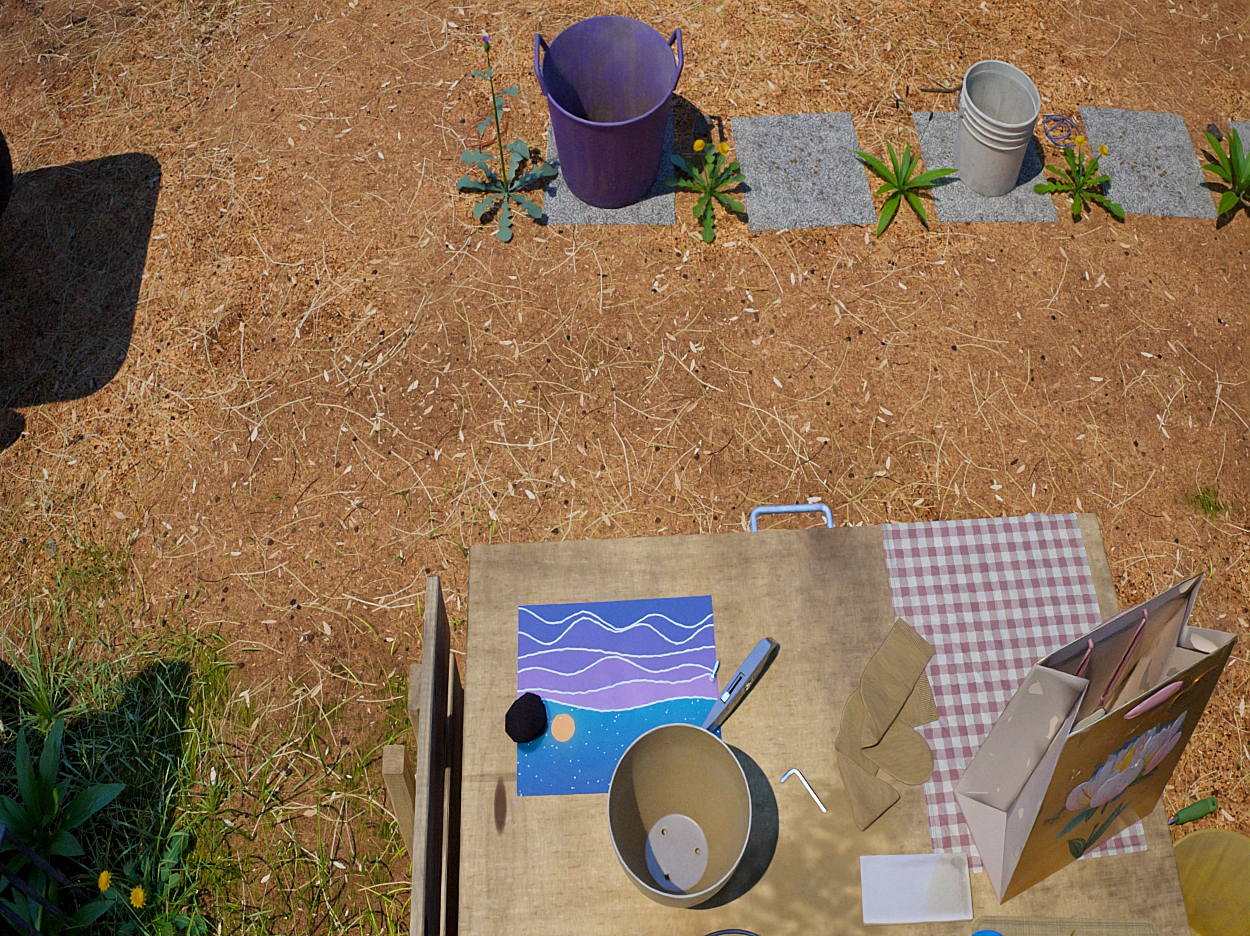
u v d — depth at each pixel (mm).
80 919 2253
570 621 1628
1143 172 3444
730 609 1638
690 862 1454
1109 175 3432
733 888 1443
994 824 1435
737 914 1426
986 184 3340
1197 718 1331
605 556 1680
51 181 3433
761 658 1557
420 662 2628
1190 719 1320
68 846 2275
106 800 2348
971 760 1523
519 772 1518
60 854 2259
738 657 1602
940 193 3372
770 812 1492
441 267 3222
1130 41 3777
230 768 2494
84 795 2360
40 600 2693
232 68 3675
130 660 2573
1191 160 3481
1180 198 3391
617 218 3308
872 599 1646
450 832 1728
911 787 1507
